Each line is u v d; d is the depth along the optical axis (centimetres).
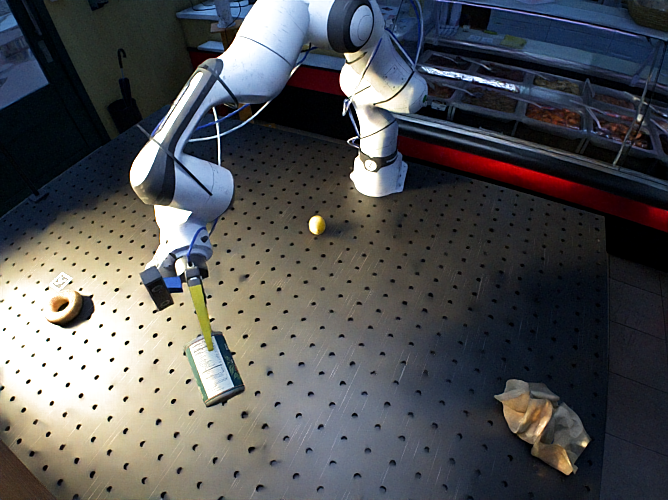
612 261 200.6
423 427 67.3
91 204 115.7
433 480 61.0
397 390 72.4
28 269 97.0
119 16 233.3
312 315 85.0
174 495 60.0
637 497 120.9
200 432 67.6
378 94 87.2
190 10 274.2
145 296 89.8
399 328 82.0
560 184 170.6
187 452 65.1
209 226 106.4
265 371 76.0
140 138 143.8
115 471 62.4
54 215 112.8
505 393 67.4
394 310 85.2
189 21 276.1
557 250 96.0
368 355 77.8
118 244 102.6
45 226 109.3
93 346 80.4
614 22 142.7
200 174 57.4
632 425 139.6
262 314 85.6
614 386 151.8
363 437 66.5
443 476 61.3
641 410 143.4
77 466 62.7
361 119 97.4
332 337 81.0
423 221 105.0
